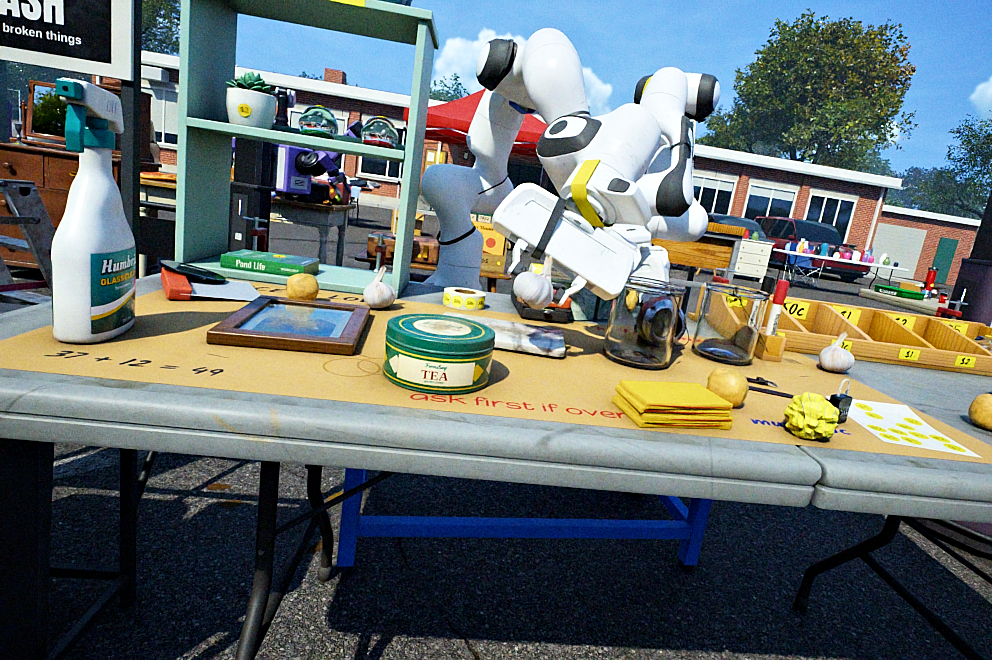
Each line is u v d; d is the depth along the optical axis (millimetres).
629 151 739
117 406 461
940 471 571
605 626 1261
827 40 30230
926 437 673
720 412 592
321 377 574
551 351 767
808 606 1437
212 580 1223
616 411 604
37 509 858
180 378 518
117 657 1007
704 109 1361
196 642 1062
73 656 997
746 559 1603
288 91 2812
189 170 950
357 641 1120
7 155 3188
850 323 1159
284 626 1130
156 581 1197
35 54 885
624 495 1865
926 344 1128
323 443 486
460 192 1281
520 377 670
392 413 512
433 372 566
